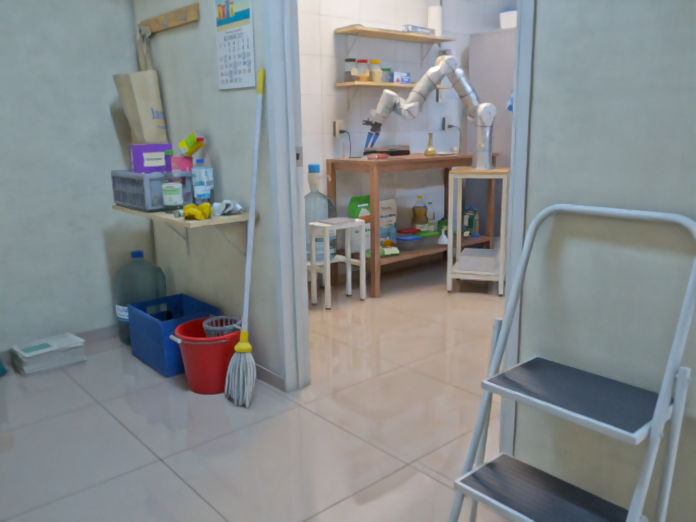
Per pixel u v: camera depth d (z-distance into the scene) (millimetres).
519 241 1602
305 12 3853
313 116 4022
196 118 2825
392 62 4416
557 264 1536
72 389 2678
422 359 2947
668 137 1289
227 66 2543
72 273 3155
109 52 3105
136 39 3174
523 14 1489
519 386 1424
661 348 1372
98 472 2025
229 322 2750
